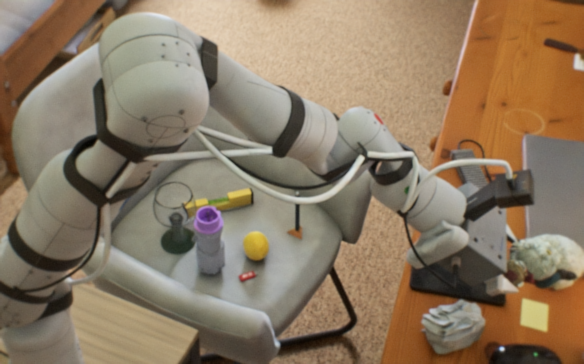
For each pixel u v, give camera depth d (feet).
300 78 9.306
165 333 4.194
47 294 3.058
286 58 9.583
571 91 5.290
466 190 3.379
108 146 2.327
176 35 2.295
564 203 4.457
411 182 3.080
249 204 5.615
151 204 5.616
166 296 4.625
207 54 2.445
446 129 4.978
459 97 5.214
